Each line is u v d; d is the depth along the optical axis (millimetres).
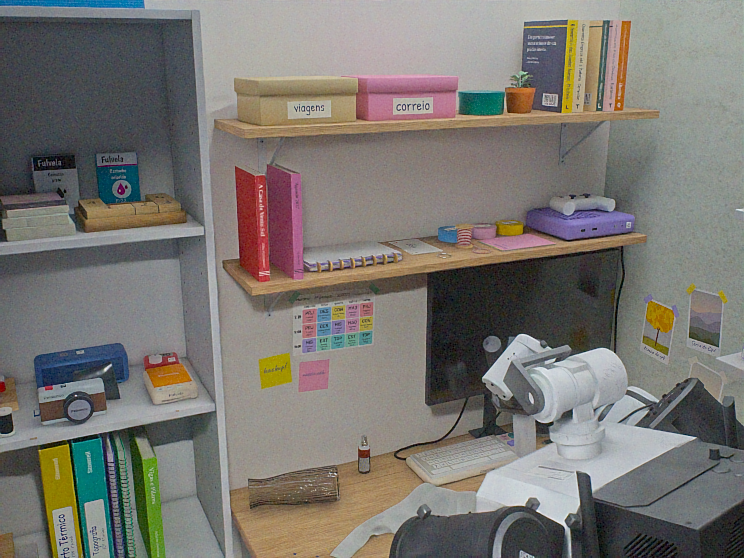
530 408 875
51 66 1415
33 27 1386
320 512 1733
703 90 1746
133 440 1530
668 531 712
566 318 1906
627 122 1971
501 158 1912
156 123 1520
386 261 1628
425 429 2028
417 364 1963
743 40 1637
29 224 1259
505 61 1845
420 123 1545
